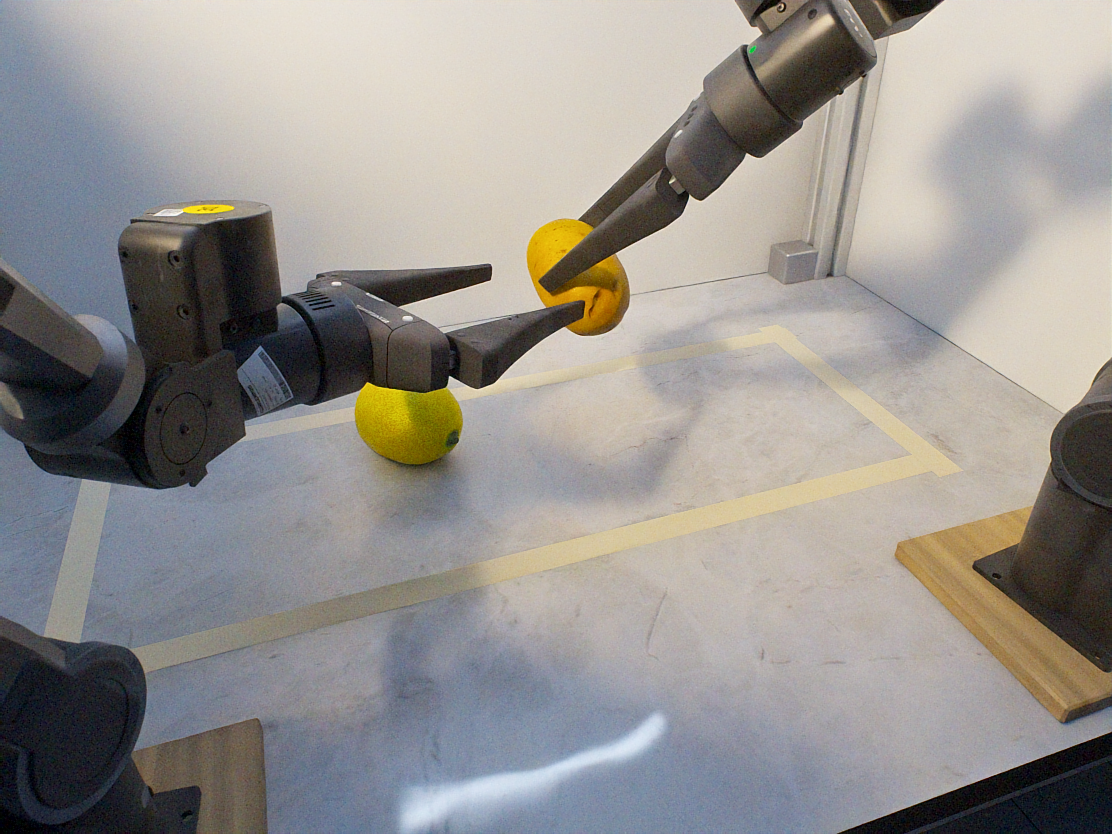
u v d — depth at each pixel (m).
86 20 0.634
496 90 0.759
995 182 0.725
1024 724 0.453
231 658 0.504
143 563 0.576
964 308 0.788
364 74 0.716
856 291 0.915
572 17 0.747
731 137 0.502
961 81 0.739
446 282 0.584
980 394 0.733
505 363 0.479
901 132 0.822
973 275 0.769
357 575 0.562
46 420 0.308
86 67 0.650
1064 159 0.657
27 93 0.646
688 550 0.575
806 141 0.889
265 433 0.707
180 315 0.374
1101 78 0.615
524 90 0.767
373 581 0.556
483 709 0.469
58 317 0.293
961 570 0.533
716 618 0.522
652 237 0.890
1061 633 0.484
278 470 0.663
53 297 0.730
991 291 0.753
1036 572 0.498
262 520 0.612
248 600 0.544
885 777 0.429
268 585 0.556
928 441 0.676
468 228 0.819
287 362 0.426
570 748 0.447
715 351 0.809
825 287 0.925
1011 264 0.726
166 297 0.371
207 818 0.404
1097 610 0.474
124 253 0.370
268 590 0.552
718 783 0.428
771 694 0.474
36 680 0.275
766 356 0.799
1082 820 1.301
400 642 0.512
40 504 0.634
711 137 0.495
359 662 0.499
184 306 0.372
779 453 0.667
